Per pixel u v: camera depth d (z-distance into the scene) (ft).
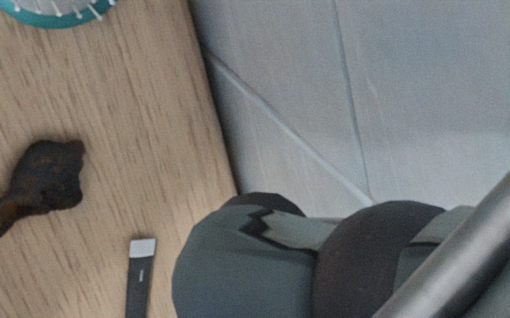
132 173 1.539
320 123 1.155
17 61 1.403
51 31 1.403
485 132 0.782
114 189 1.538
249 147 1.509
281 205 0.278
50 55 1.417
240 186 1.665
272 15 1.174
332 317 0.226
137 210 1.568
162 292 1.646
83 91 1.456
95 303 1.608
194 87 1.518
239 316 0.248
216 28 1.434
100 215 1.548
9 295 1.546
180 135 1.542
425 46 0.825
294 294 0.236
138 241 1.570
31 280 1.549
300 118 1.219
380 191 1.050
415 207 0.233
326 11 1.008
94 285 1.594
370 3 0.897
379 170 1.030
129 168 1.533
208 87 1.530
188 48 1.489
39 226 1.517
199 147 1.563
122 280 1.609
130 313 1.616
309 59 1.109
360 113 1.021
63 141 1.476
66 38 1.415
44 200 1.467
